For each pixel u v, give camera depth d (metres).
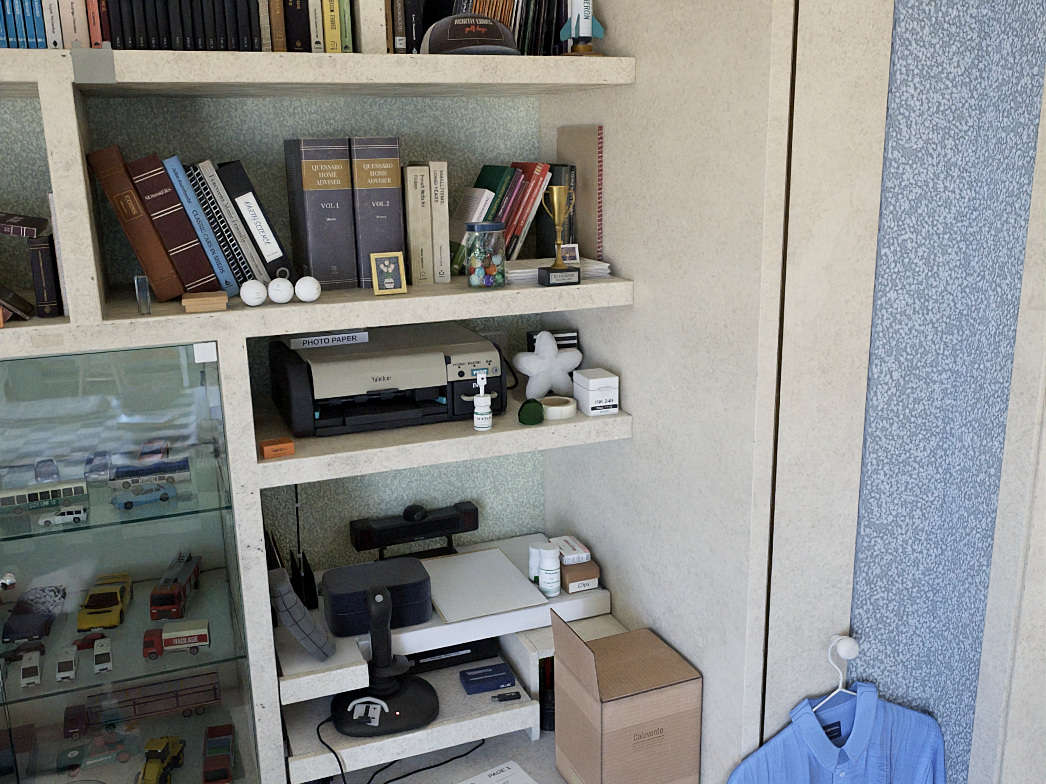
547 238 2.033
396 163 1.738
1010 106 1.461
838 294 1.485
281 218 1.992
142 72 1.429
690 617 1.741
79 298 1.467
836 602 1.628
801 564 1.581
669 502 1.768
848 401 1.539
